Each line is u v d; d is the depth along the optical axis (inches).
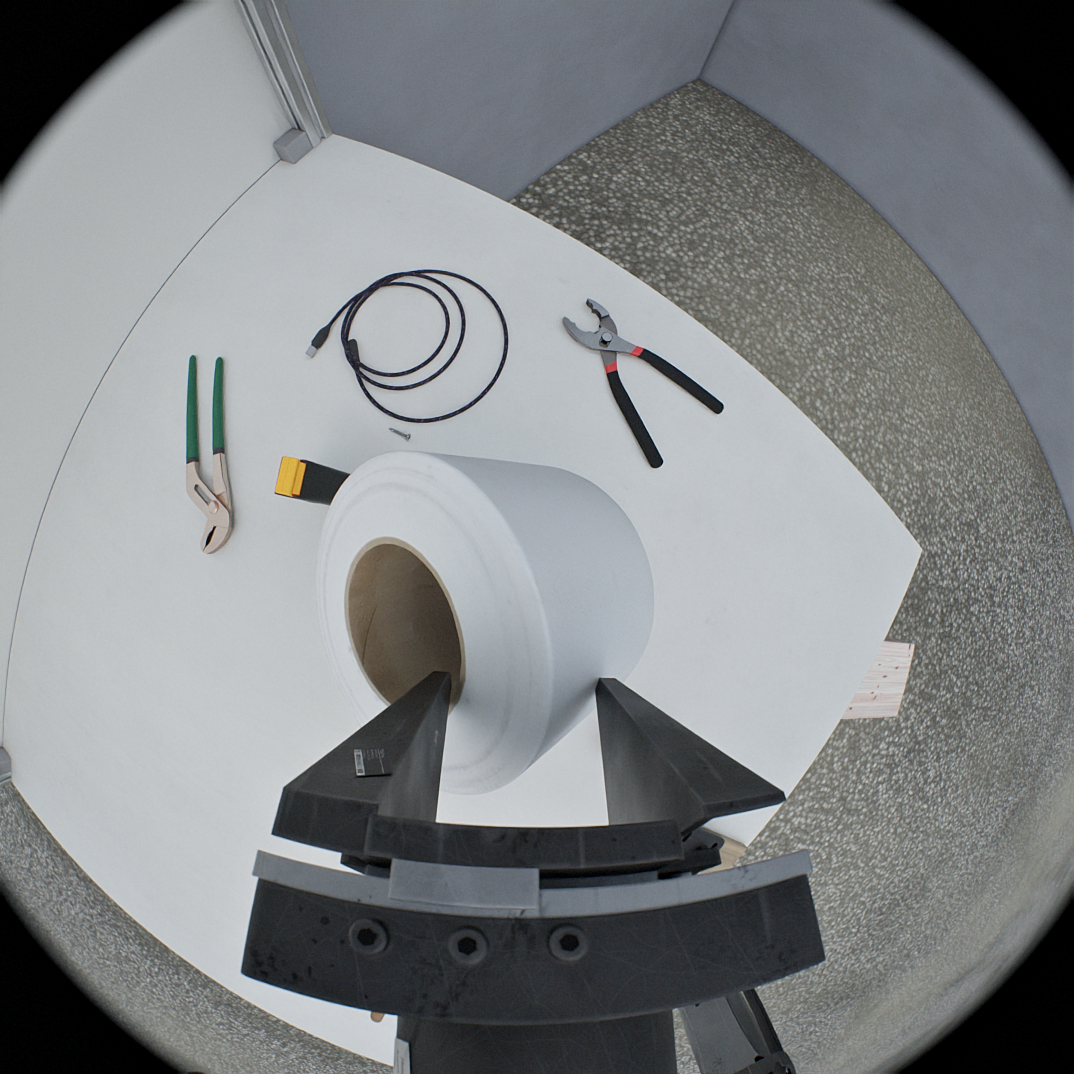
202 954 13.89
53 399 11.72
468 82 25.69
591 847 2.16
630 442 16.54
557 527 6.18
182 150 9.87
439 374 15.83
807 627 17.17
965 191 37.10
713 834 15.86
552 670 5.09
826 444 17.39
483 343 16.10
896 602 17.74
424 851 2.05
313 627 15.40
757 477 17.01
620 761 4.68
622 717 4.82
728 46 43.31
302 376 15.45
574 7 22.44
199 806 14.57
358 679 7.54
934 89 24.54
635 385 16.59
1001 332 53.74
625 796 4.29
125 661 14.38
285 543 15.34
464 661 5.81
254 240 15.18
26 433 10.82
